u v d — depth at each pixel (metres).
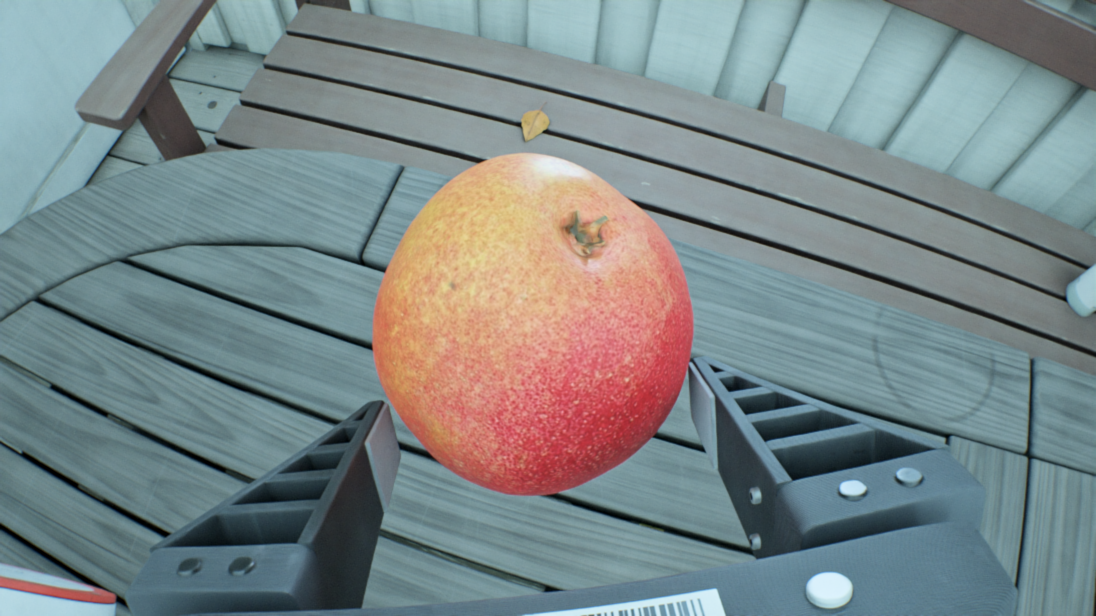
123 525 0.402
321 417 0.455
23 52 1.084
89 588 0.265
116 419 1.180
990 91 0.989
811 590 0.076
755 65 1.168
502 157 0.152
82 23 1.204
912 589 0.073
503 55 0.997
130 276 0.477
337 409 0.443
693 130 0.963
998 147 1.109
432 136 0.932
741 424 0.127
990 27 0.794
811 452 0.117
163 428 0.432
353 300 0.475
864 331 0.475
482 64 0.989
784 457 0.117
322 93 0.961
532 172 0.143
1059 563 0.403
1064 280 0.875
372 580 0.399
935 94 1.045
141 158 1.428
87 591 0.243
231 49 1.566
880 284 0.860
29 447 0.418
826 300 0.485
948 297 0.856
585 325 0.130
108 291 0.472
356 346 0.462
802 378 0.460
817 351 0.468
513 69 0.986
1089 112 0.928
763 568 0.083
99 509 0.405
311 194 0.509
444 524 0.416
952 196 0.924
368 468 0.144
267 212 0.502
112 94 0.715
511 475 0.141
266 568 0.099
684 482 0.430
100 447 0.422
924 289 0.860
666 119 0.961
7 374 0.440
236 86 1.515
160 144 0.836
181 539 0.110
